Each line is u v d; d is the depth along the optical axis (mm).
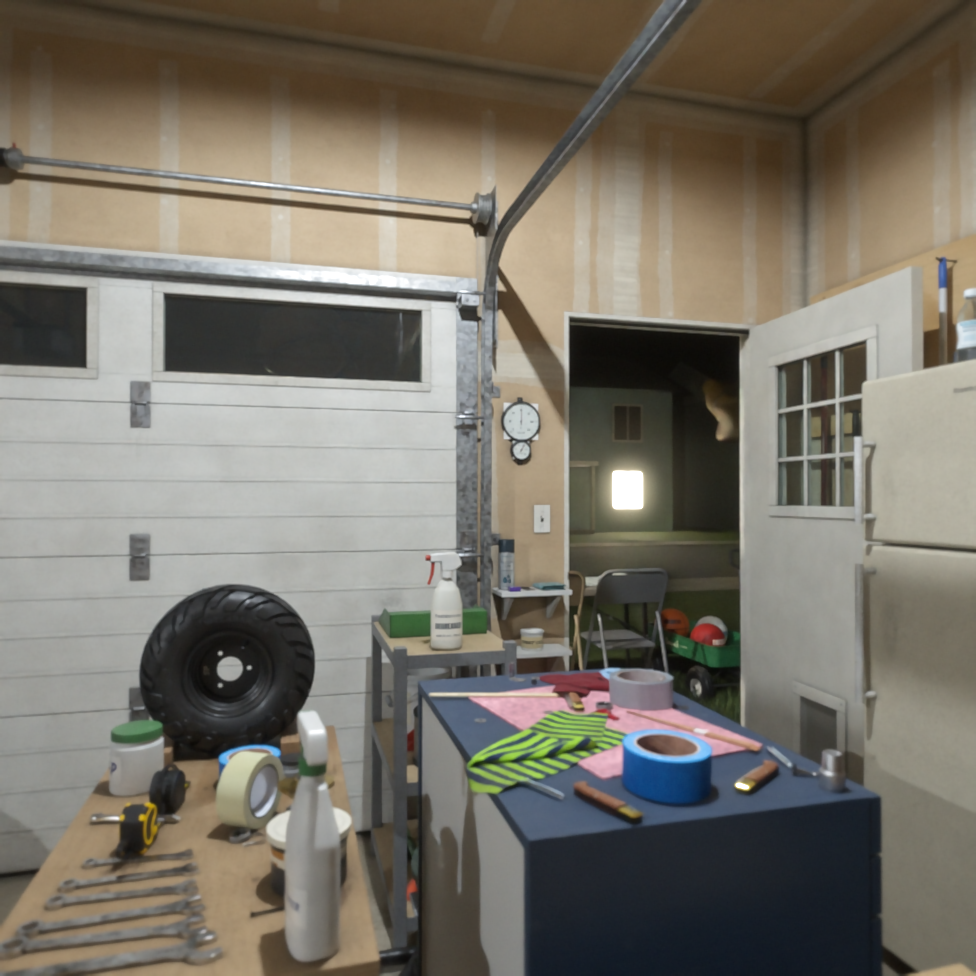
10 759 2462
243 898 972
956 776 1757
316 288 2735
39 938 884
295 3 2573
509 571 2879
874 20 2663
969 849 1723
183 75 2670
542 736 1091
